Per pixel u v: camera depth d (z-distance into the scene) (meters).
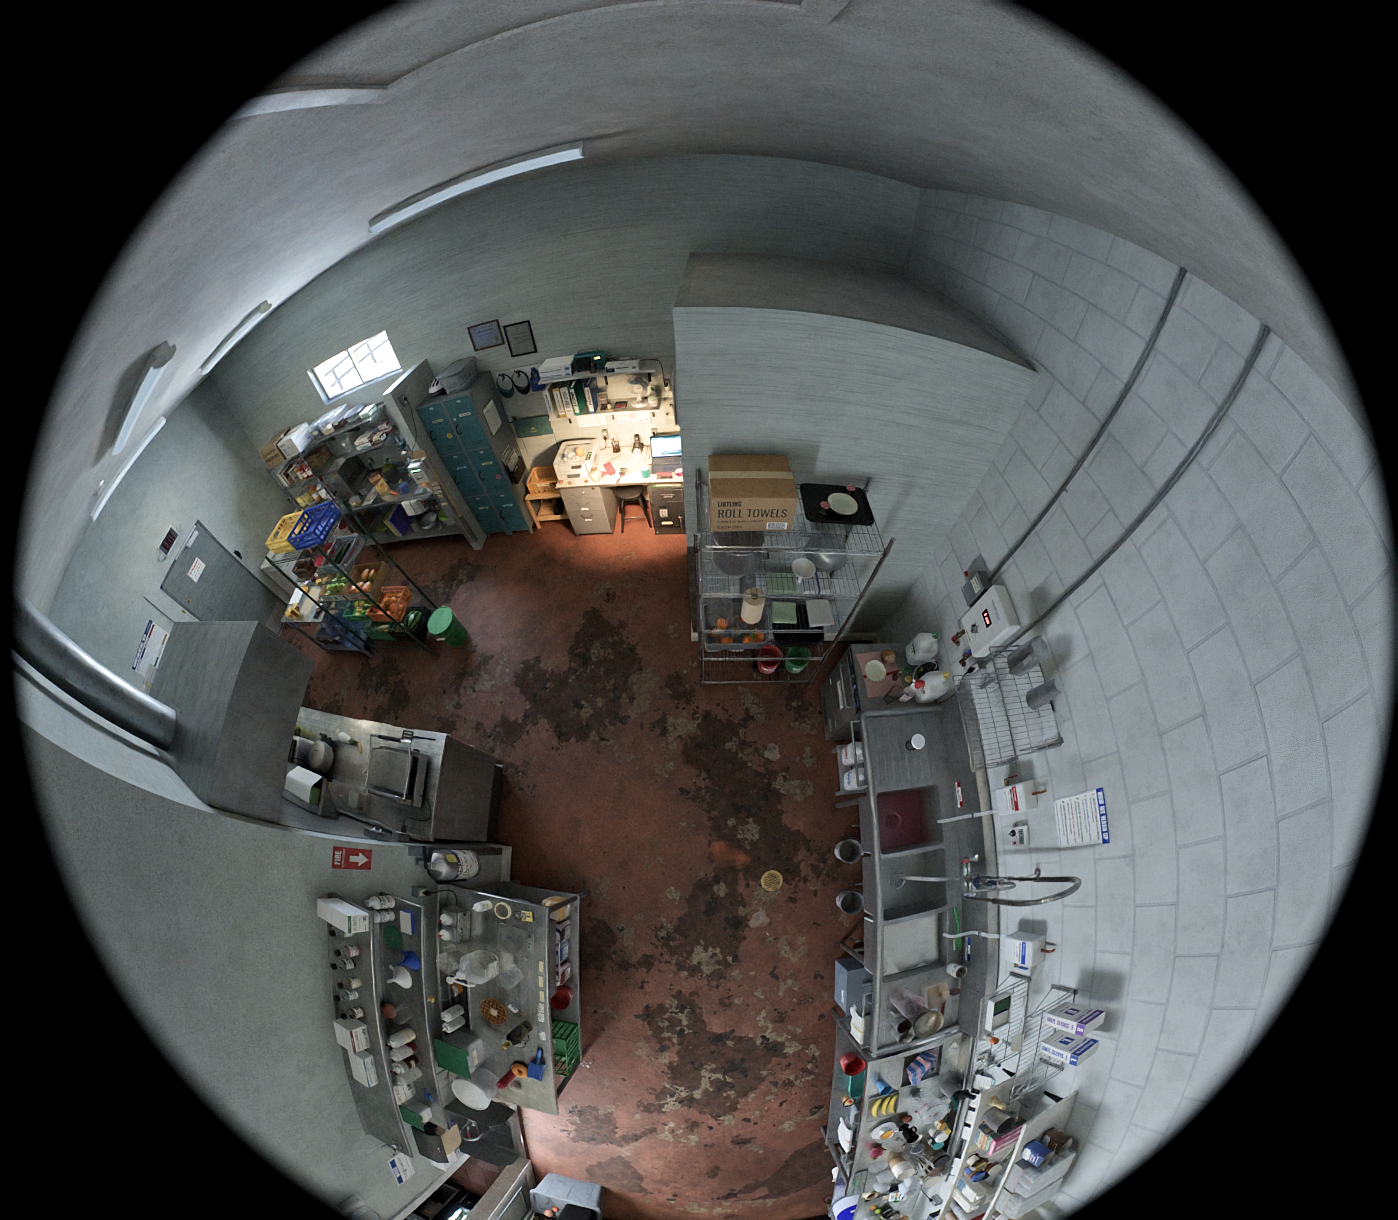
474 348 2.471
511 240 1.723
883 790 1.911
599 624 3.451
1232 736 0.360
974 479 1.723
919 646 2.183
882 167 1.027
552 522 4.109
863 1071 1.354
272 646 0.856
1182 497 0.553
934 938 1.508
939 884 1.668
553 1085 0.989
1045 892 1.020
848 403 1.446
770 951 2.121
